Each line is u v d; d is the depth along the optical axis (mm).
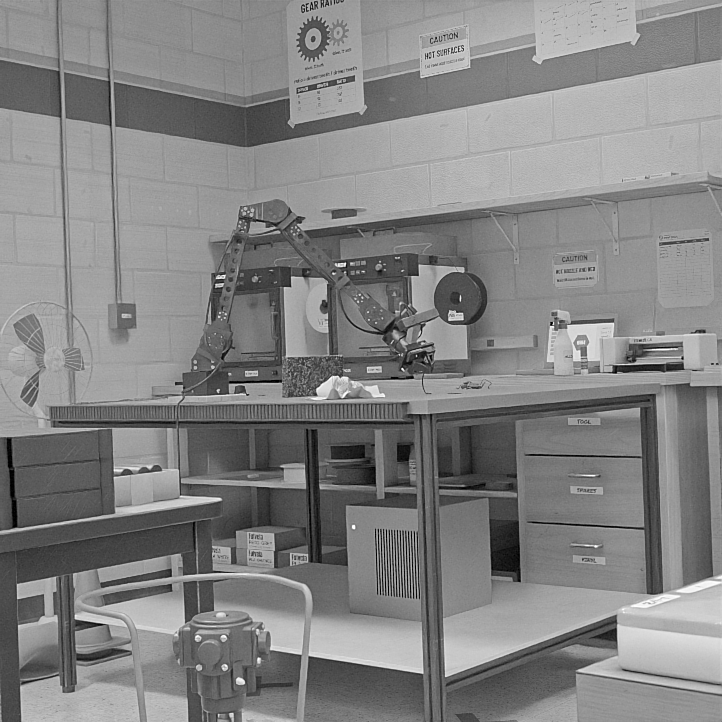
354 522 3721
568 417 4233
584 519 4204
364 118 5545
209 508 2134
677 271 4648
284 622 3638
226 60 5906
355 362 5062
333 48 5640
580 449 4208
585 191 4564
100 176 5297
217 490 5779
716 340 4330
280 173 5859
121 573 5325
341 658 3190
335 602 3917
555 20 4942
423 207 5359
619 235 4795
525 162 5044
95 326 5254
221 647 1762
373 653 3208
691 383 3994
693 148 4604
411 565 3592
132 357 5405
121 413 3583
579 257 4899
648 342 4448
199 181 5745
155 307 5516
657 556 3852
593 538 4185
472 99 5193
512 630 3421
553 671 3894
